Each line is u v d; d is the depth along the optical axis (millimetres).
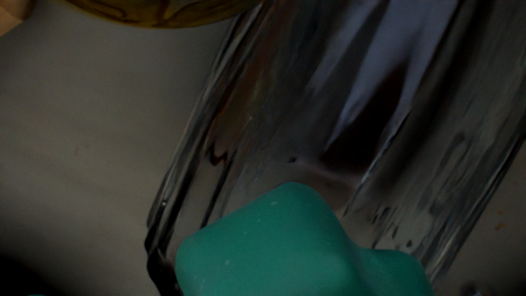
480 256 435
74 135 422
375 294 122
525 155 401
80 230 454
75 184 438
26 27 393
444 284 448
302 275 119
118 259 462
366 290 121
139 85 403
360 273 122
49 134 423
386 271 126
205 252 123
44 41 396
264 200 126
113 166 430
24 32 394
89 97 409
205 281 122
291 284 119
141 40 390
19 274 465
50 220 453
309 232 121
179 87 401
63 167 433
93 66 400
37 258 469
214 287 121
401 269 126
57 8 386
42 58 401
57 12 387
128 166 429
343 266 119
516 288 444
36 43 397
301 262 119
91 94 408
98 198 442
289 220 122
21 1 369
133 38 390
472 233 428
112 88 405
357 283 120
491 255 434
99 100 410
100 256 463
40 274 475
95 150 425
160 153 422
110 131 418
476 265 439
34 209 450
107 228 452
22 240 463
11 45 399
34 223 455
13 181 442
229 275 120
